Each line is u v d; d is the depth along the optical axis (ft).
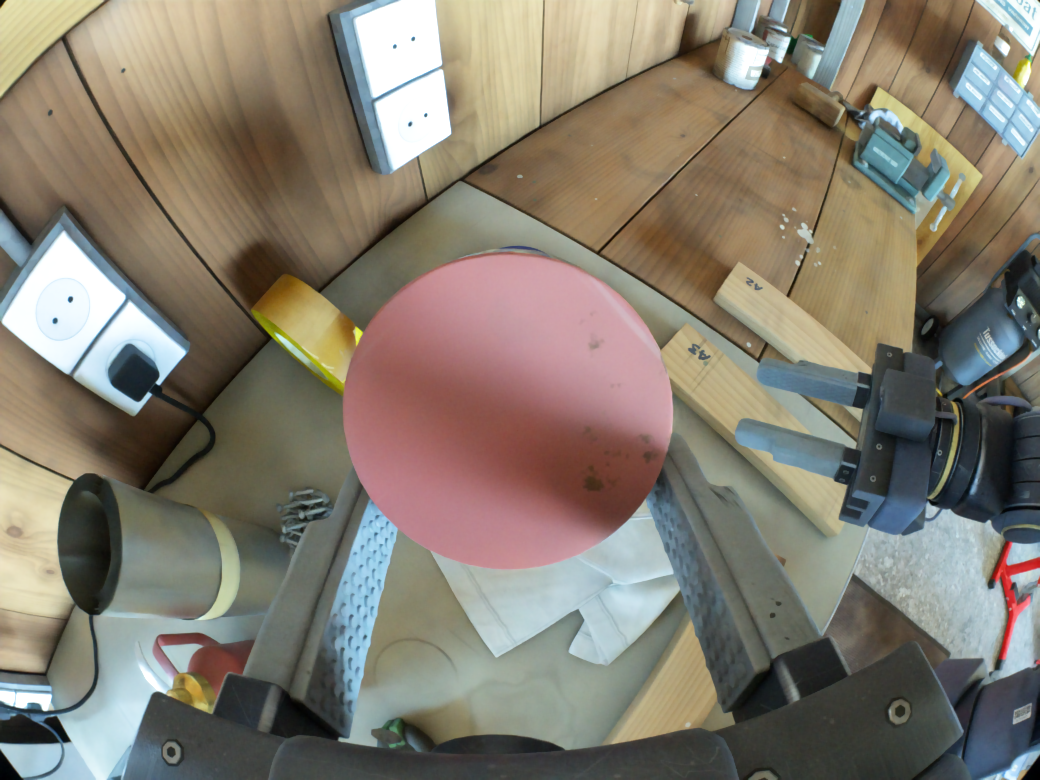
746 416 1.189
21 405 0.547
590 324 0.272
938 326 4.540
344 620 0.229
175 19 0.446
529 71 1.576
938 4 1.496
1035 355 3.004
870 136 1.777
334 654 0.204
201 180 0.821
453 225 1.597
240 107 0.778
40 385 0.603
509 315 0.270
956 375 4.012
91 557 0.483
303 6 0.693
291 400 1.280
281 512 1.121
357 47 0.846
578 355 0.276
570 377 0.278
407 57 0.967
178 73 0.562
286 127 0.942
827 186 1.838
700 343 1.297
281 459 1.193
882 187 1.892
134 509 0.508
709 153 1.865
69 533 0.440
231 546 0.777
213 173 0.841
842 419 1.242
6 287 0.389
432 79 1.100
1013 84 1.197
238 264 1.100
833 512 1.045
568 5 1.401
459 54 1.234
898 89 3.035
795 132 2.082
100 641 0.814
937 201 3.590
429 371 0.277
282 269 1.270
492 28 1.241
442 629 0.997
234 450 1.200
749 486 1.157
